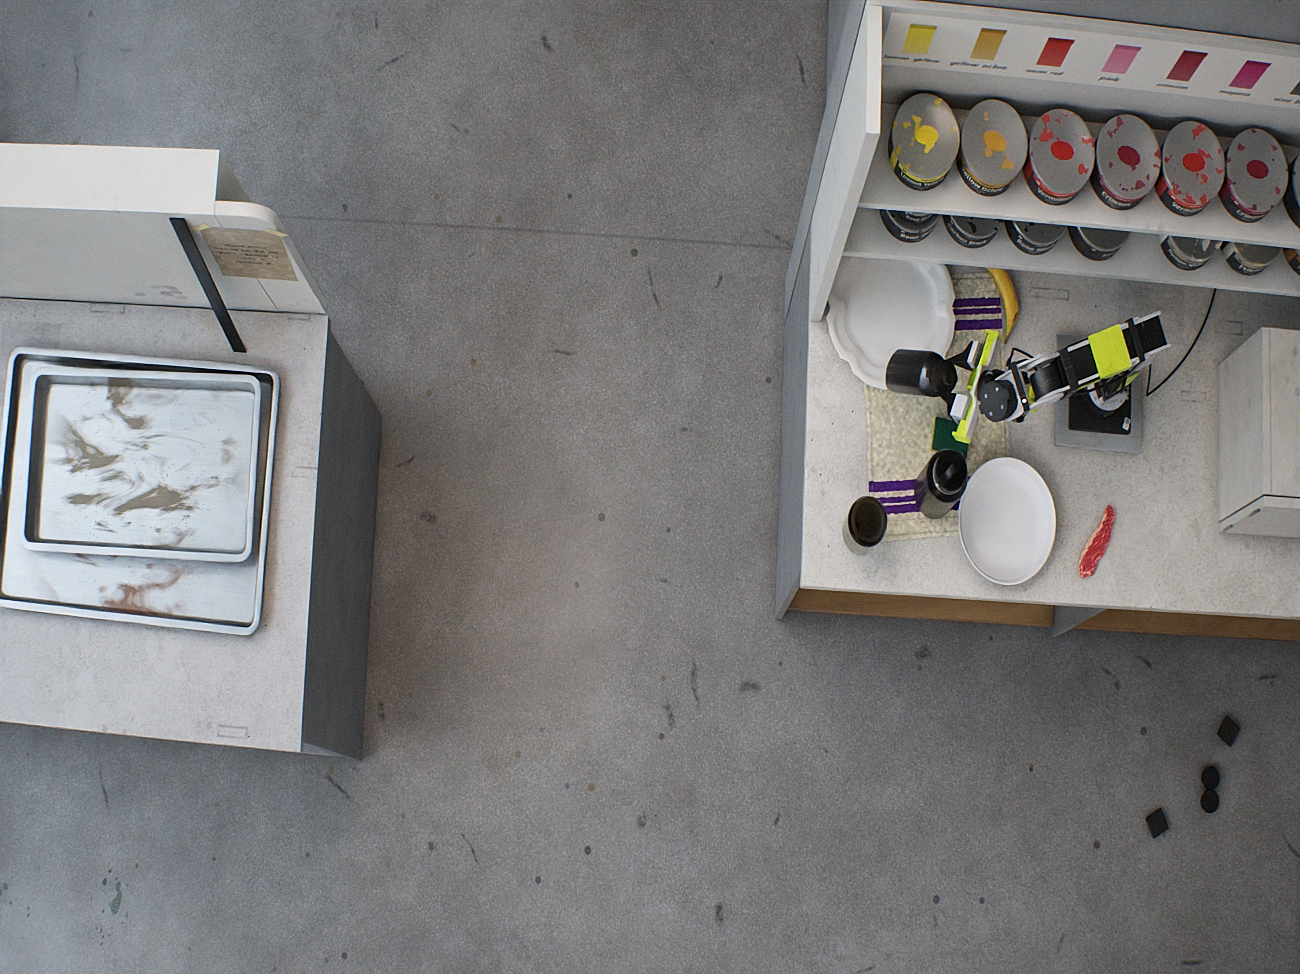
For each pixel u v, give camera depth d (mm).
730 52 4831
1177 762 4569
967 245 3472
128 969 4521
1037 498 3801
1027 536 3796
